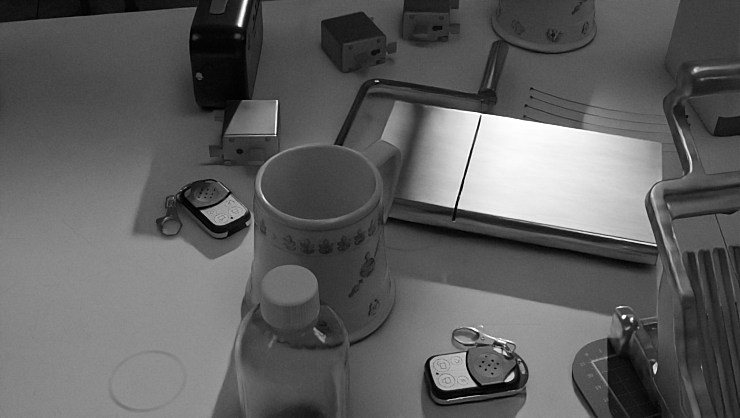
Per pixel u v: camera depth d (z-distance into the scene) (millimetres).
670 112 538
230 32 780
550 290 673
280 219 574
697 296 544
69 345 624
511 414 591
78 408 586
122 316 644
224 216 707
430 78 877
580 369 616
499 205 704
